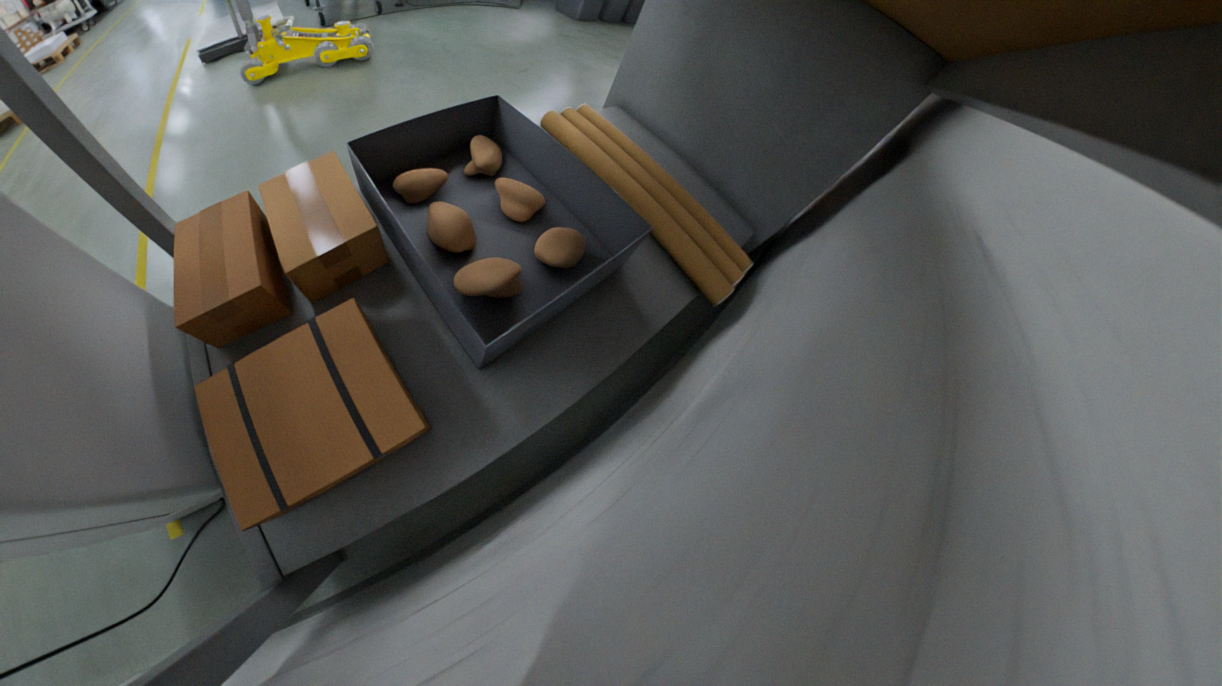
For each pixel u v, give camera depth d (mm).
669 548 170
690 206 669
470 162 670
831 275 348
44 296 200
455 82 1289
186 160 897
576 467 493
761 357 346
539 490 492
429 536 495
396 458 397
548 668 118
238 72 1254
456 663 153
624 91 920
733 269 582
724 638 82
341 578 424
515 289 527
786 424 196
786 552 101
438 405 444
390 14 1769
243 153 939
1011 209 96
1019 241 81
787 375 257
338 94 1167
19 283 169
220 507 431
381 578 406
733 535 140
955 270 129
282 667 202
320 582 337
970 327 93
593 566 204
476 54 1481
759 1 462
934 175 238
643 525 219
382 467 387
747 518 145
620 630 123
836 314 261
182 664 103
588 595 171
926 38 229
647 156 731
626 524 237
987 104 92
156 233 412
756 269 872
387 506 360
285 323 470
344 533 331
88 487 168
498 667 135
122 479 214
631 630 119
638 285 597
